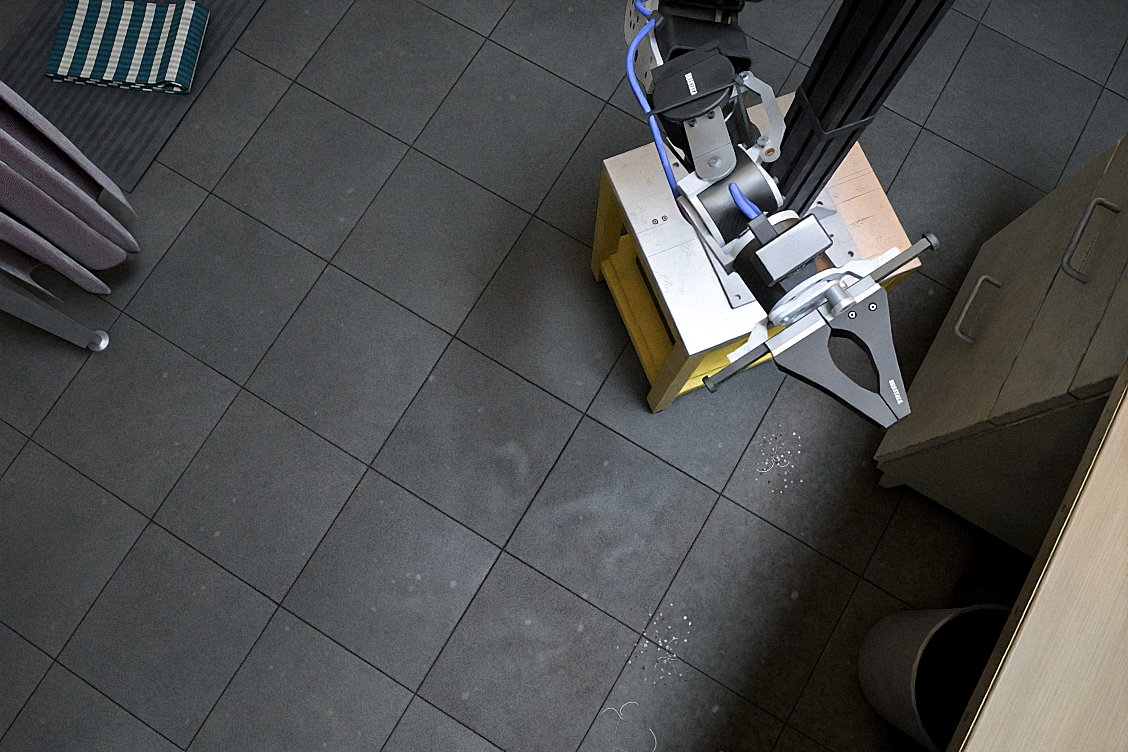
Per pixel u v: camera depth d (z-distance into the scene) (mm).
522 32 1798
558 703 1498
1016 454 1117
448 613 1532
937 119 1755
